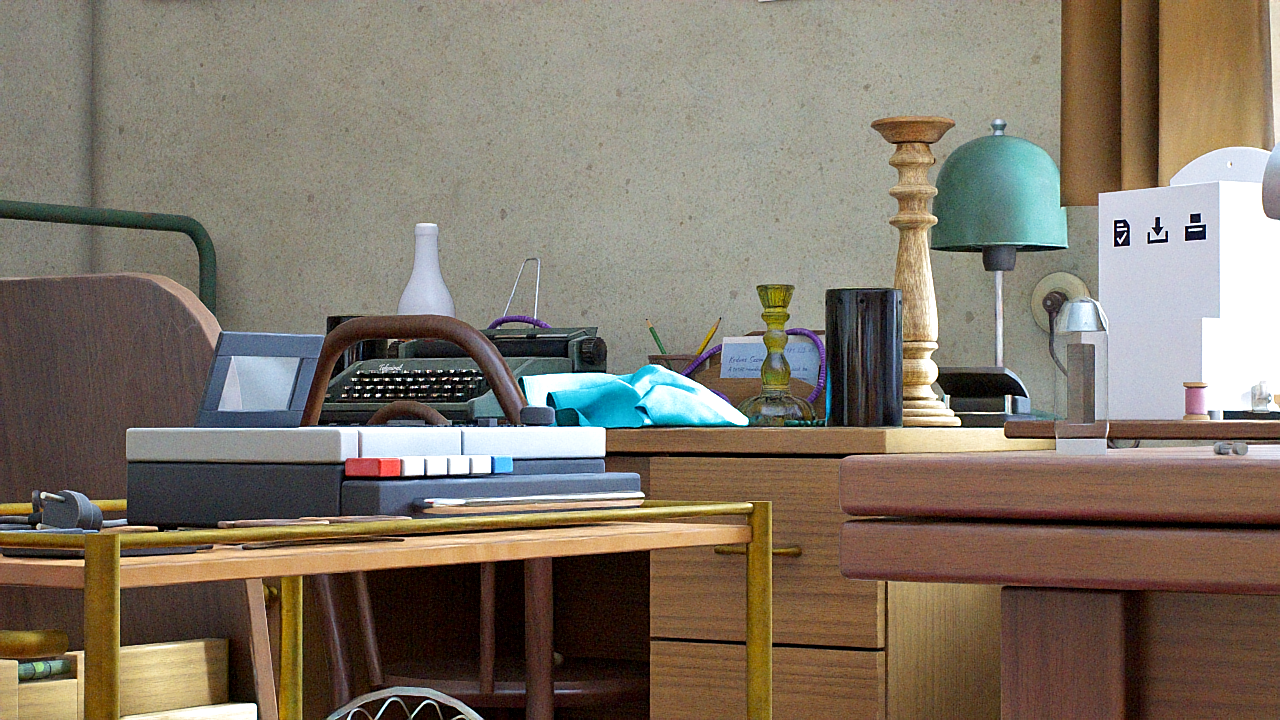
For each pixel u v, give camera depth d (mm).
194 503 1861
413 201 4346
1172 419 3127
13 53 4565
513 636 4035
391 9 4375
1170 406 3129
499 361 3340
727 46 4048
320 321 4441
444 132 4317
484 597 3388
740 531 1986
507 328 4247
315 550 1637
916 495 1127
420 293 4023
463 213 4295
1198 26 3410
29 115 4592
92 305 2300
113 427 2309
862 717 3191
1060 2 3771
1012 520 1137
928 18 3876
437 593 3889
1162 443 3683
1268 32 3402
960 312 3843
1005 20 3814
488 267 4268
